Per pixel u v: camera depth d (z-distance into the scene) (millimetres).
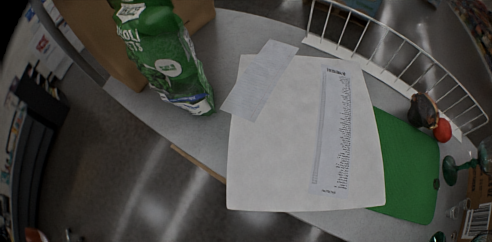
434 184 263
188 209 1169
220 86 324
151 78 198
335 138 291
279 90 318
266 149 284
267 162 277
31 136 731
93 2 101
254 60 344
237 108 307
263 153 281
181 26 140
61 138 1301
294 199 264
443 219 248
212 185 1228
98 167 1223
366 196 264
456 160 289
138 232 1083
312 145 288
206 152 286
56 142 1279
